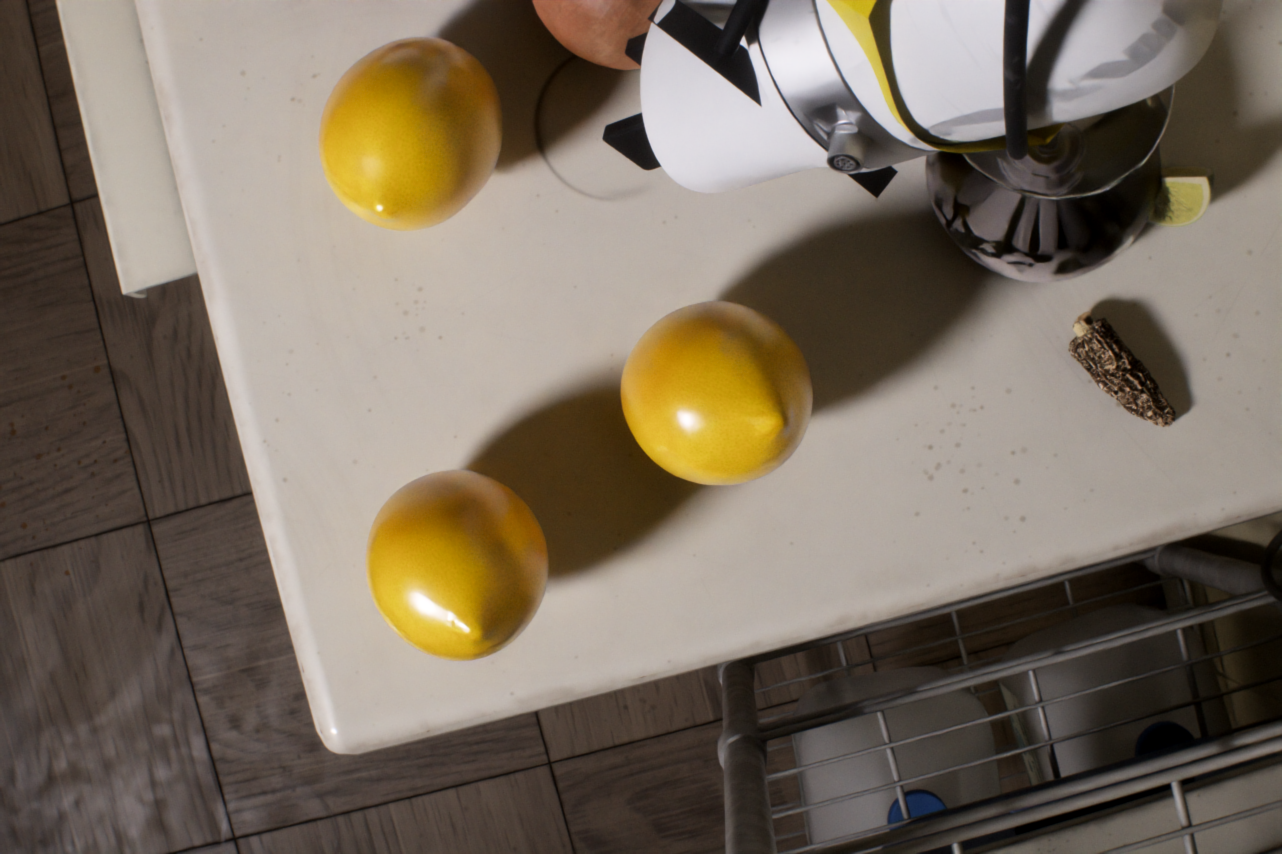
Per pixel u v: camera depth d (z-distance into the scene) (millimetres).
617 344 675
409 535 607
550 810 1609
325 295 679
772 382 599
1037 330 669
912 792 1219
